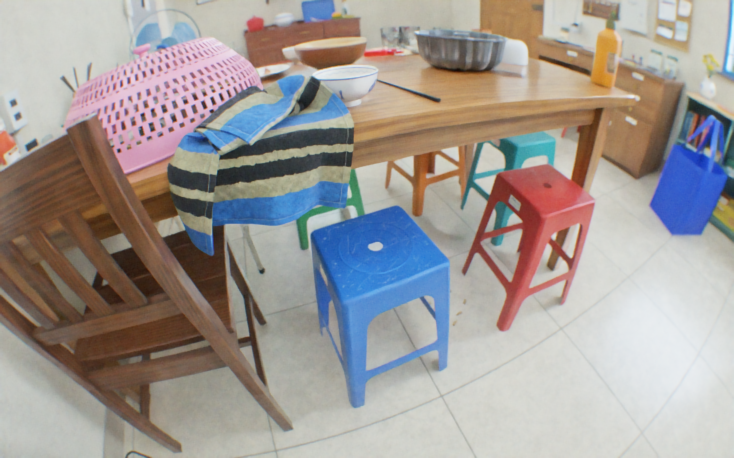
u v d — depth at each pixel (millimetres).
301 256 1325
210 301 578
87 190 245
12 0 359
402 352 932
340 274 620
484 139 642
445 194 1614
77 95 387
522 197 786
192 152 392
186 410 769
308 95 490
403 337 976
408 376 862
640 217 1307
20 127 495
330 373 890
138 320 394
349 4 3276
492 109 514
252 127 403
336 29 3046
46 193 219
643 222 1271
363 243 689
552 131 2268
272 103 506
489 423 702
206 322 439
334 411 787
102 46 1061
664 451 434
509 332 936
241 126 398
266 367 911
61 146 204
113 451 561
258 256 1218
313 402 812
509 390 772
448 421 729
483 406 748
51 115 690
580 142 820
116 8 1174
